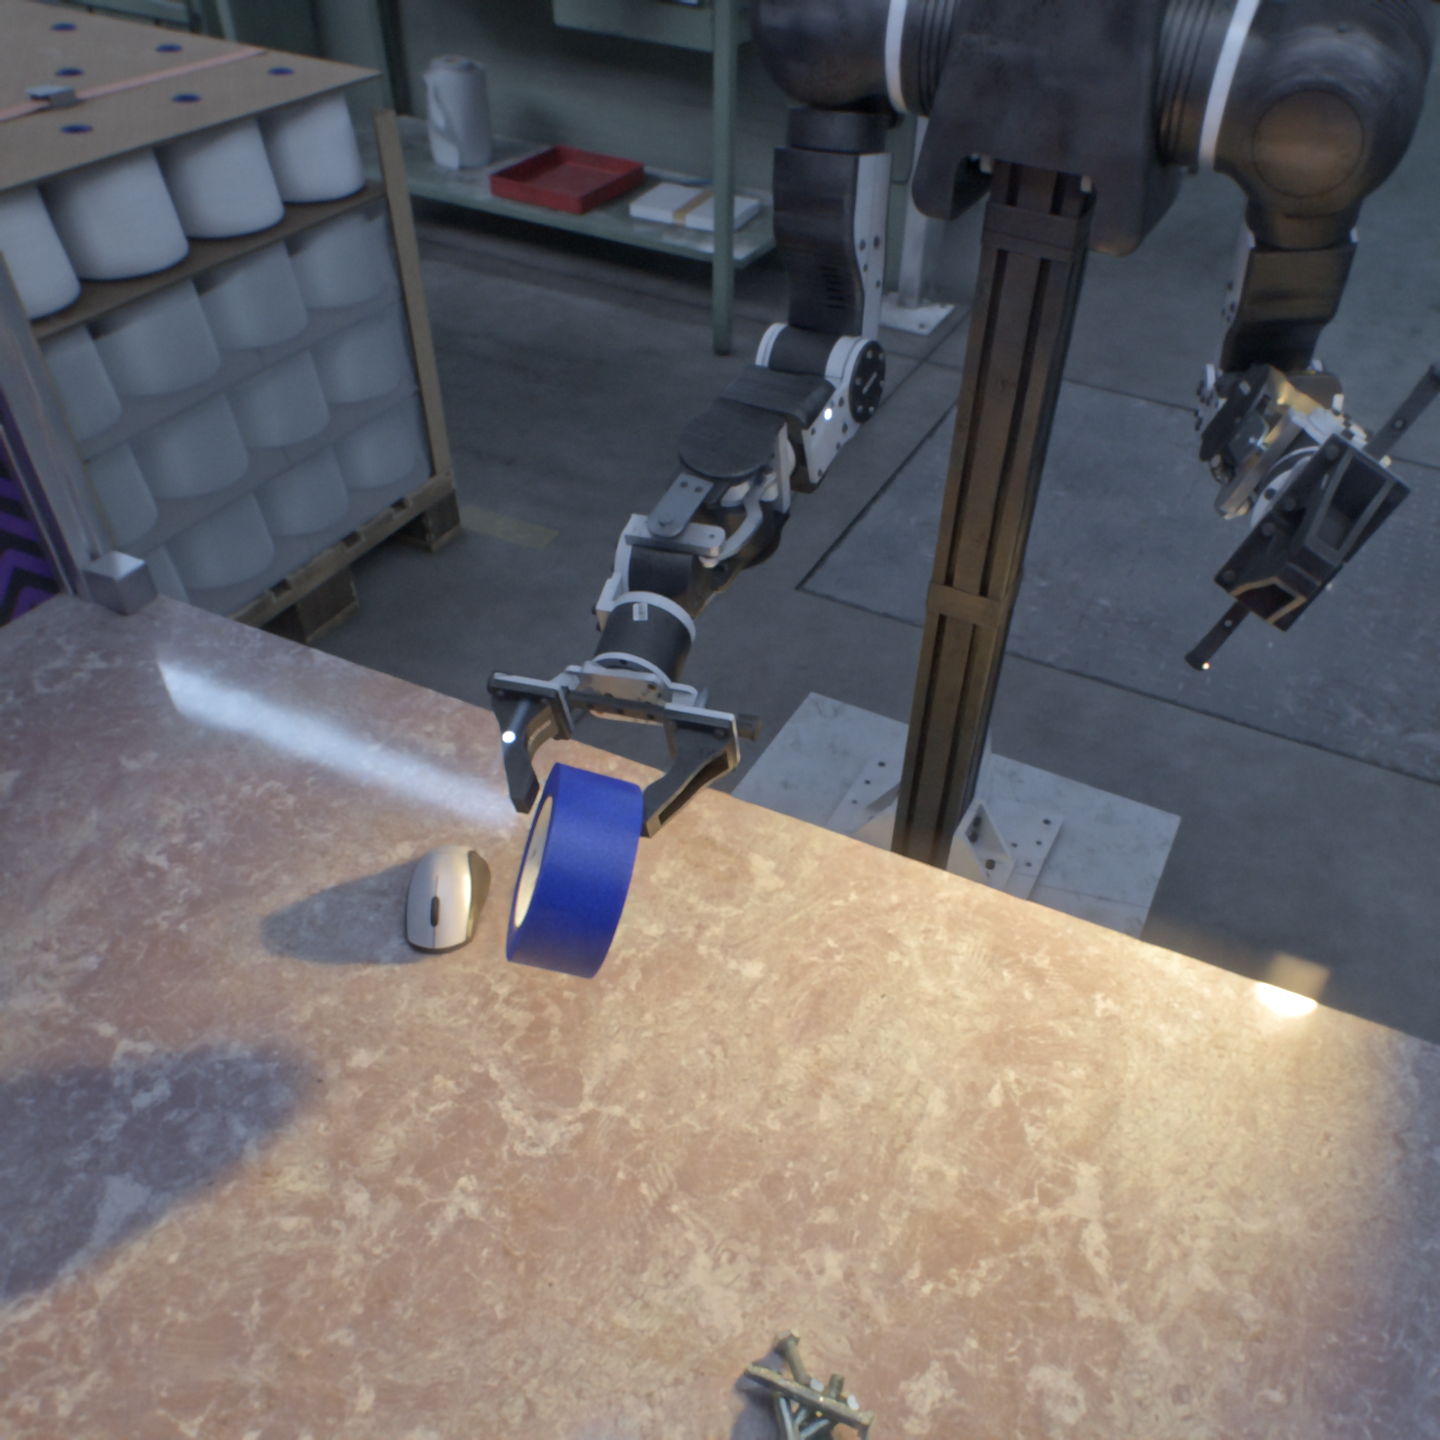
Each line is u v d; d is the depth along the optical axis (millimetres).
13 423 948
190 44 1992
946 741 1066
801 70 746
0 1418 585
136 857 852
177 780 911
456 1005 776
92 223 1633
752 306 3462
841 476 2771
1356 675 2322
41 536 1030
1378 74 626
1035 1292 660
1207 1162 725
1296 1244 690
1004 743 2113
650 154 3632
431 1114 718
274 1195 676
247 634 1046
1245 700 2244
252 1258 649
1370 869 1937
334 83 1869
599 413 2928
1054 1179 711
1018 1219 691
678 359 3176
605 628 752
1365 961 1795
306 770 927
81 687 982
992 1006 800
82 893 826
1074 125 698
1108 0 654
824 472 863
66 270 1603
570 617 2311
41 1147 689
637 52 3460
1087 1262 675
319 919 821
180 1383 601
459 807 907
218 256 1784
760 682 2199
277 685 998
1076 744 2122
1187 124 686
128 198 1640
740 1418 605
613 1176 696
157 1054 737
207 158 1749
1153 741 2140
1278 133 665
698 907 848
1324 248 734
